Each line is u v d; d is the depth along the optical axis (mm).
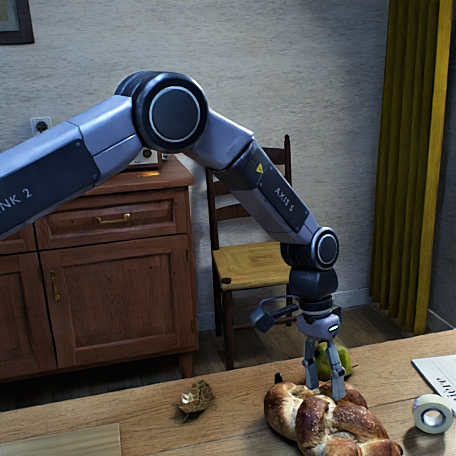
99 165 512
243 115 2307
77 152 498
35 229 1784
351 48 2335
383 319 2617
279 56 2267
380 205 2462
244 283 2027
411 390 885
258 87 2286
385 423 812
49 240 1785
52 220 1772
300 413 742
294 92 2333
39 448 775
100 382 2213
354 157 2505
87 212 1793
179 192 1846
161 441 794
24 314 1851
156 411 859
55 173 493
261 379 930
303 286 710
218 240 2350
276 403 790
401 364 956
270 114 2336
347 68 2359
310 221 681
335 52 2323
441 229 2353
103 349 1961
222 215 2345
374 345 1019
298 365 966
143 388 919
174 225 1880
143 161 1932
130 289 1915
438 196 2345
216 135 572
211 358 2350
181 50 2159
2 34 1960
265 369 958
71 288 1863
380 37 2353
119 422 838
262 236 2512
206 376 945
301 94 2343
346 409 737
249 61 2241
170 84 519
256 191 618
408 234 2258
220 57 2206
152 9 2084
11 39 1972
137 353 2001
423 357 975
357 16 2298
